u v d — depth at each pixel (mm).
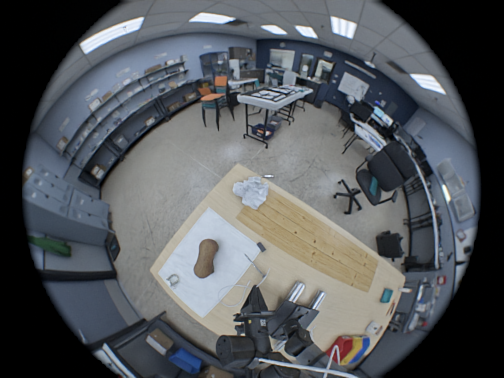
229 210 438
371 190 728
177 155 1623
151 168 1511
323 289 273
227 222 414
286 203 451
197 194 1285
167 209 1179
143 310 439
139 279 680
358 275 268
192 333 444
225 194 470
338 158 1636
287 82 2139
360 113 1290
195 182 1365
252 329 117
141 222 1064
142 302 508
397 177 536
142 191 1292
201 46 1425
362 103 1147
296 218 420
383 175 710
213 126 1999
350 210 1063
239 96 1041
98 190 1165
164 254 334
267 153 1605
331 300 239
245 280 313
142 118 1886
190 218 417
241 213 431
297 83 2671
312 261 336
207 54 1790
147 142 1945
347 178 1430
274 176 1411
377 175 791
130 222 1039
